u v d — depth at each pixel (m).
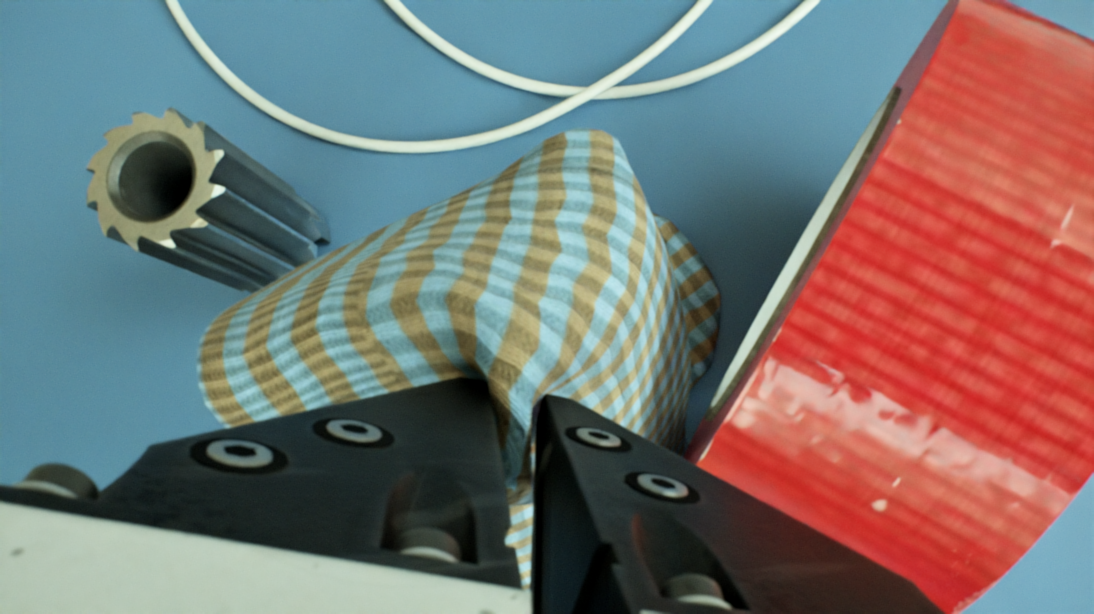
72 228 0.297
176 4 0.300
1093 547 0.250
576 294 0.132
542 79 0.285
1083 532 0.250
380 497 0.079
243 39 0.299
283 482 0.077
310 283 0.139
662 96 0.280
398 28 0.293
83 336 0.291
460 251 0.134
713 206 0.274
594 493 0.092
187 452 0.079
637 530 0.087
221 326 0.139
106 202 0.213
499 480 0.090
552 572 0.099
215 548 0.061
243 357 0.133
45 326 0.293
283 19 0.298
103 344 0.290
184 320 0.288
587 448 0.107
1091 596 0.248
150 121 0.214
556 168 0.155
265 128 0.294
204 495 0.071
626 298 0.143
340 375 0.130
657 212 0.276
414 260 0.131
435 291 0.123
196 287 0.289
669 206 0.276
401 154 0.287
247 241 0.236
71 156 0.300
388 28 0.294
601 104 0.282
